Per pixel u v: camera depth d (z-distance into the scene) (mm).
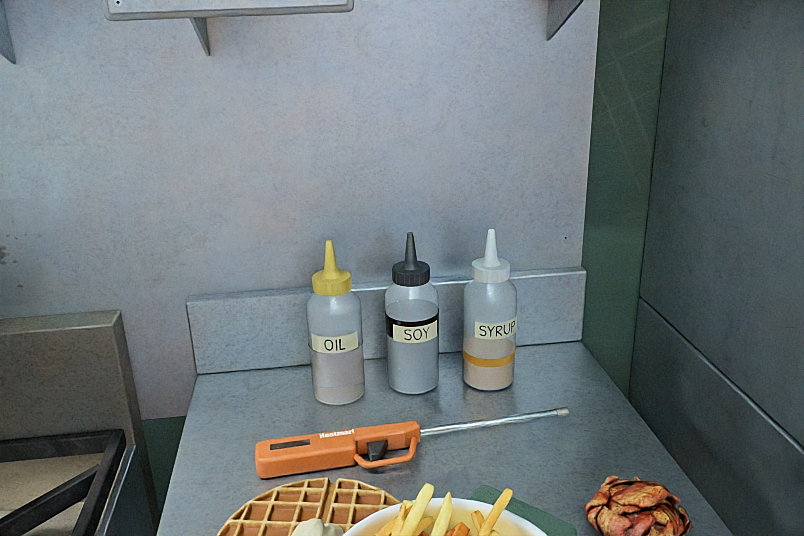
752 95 684
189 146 819
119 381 868
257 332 892
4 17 741
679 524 613
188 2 491
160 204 839
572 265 936
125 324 888
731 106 719
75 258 850
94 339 844
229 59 790
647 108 872
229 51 787
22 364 844
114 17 490
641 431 767
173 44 777
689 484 686
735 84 710
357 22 792
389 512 488
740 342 734
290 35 789
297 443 722
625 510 622
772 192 665
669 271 872
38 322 850
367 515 643
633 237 934
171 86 793
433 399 836
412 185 869
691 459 852
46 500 770
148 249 857
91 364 855
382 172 858
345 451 715
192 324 878
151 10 489
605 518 620
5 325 845
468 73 828
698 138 784
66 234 838
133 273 866
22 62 765
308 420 804
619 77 854
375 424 793
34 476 901
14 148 796
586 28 826
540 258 926
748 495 740
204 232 858
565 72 842
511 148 867
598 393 838
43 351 842
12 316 866
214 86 798
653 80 860
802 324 637
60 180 815
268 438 775
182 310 891
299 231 872
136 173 823
